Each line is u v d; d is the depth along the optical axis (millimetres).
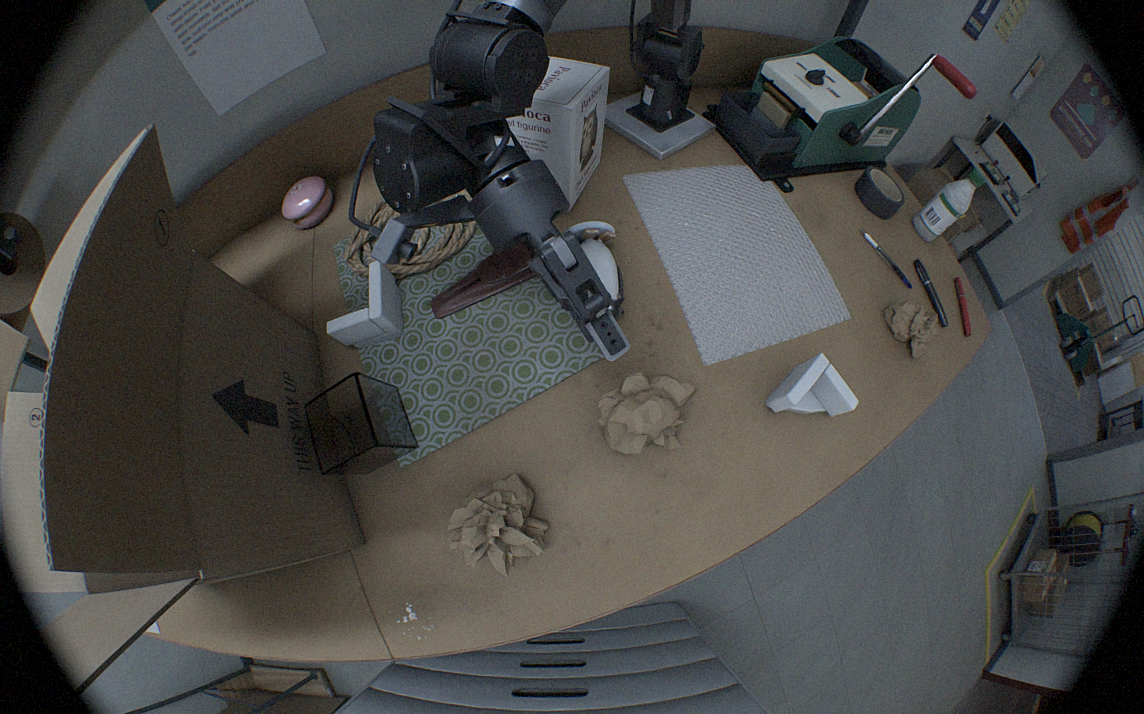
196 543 116
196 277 190
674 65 386
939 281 433
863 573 978
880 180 472
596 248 378
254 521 178
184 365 160
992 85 550
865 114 374
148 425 102
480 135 231
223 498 158
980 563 866
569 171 379
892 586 933
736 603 993
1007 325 1370
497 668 621
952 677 612
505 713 440
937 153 1114
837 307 409
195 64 188
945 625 781
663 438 329
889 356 384
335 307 412
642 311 405
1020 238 1061
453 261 425
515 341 389
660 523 328
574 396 373
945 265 448
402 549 315
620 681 554
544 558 317
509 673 600
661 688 504
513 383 373
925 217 437
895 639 825
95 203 104
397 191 212
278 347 300
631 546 320
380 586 299
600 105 372
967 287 433
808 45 491
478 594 302
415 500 334
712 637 950
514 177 240
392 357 383
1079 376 1137
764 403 367
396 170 199
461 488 340
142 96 154
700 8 426
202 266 200
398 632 280
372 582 300
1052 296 1418
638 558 316
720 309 406
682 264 427
